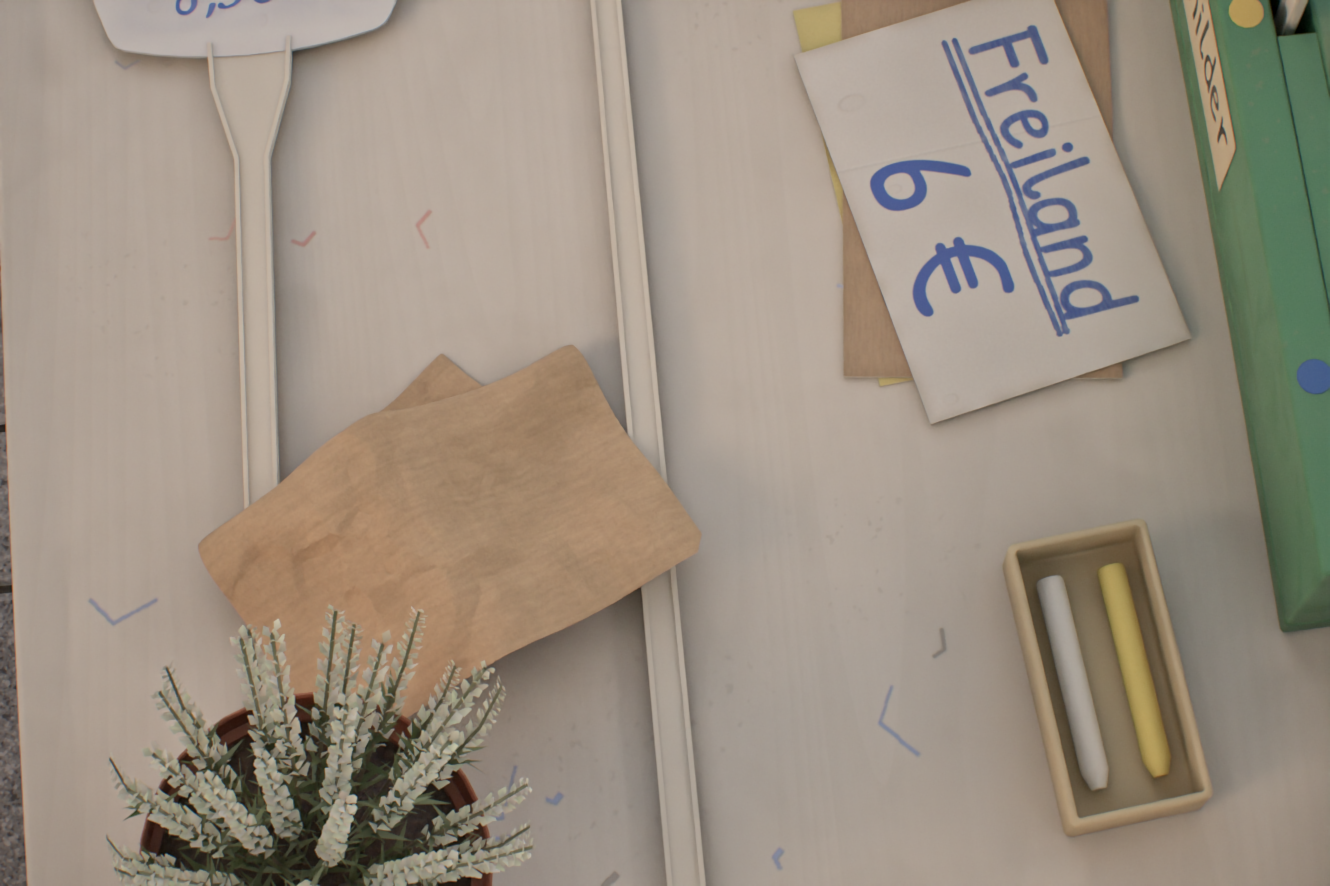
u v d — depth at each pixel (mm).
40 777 1015
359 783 878
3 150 1090
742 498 1039
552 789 1009
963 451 1042
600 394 1044
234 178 1083
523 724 1016
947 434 1044
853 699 1016
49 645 1030
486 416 1029
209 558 1014
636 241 1064
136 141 1089
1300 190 984
